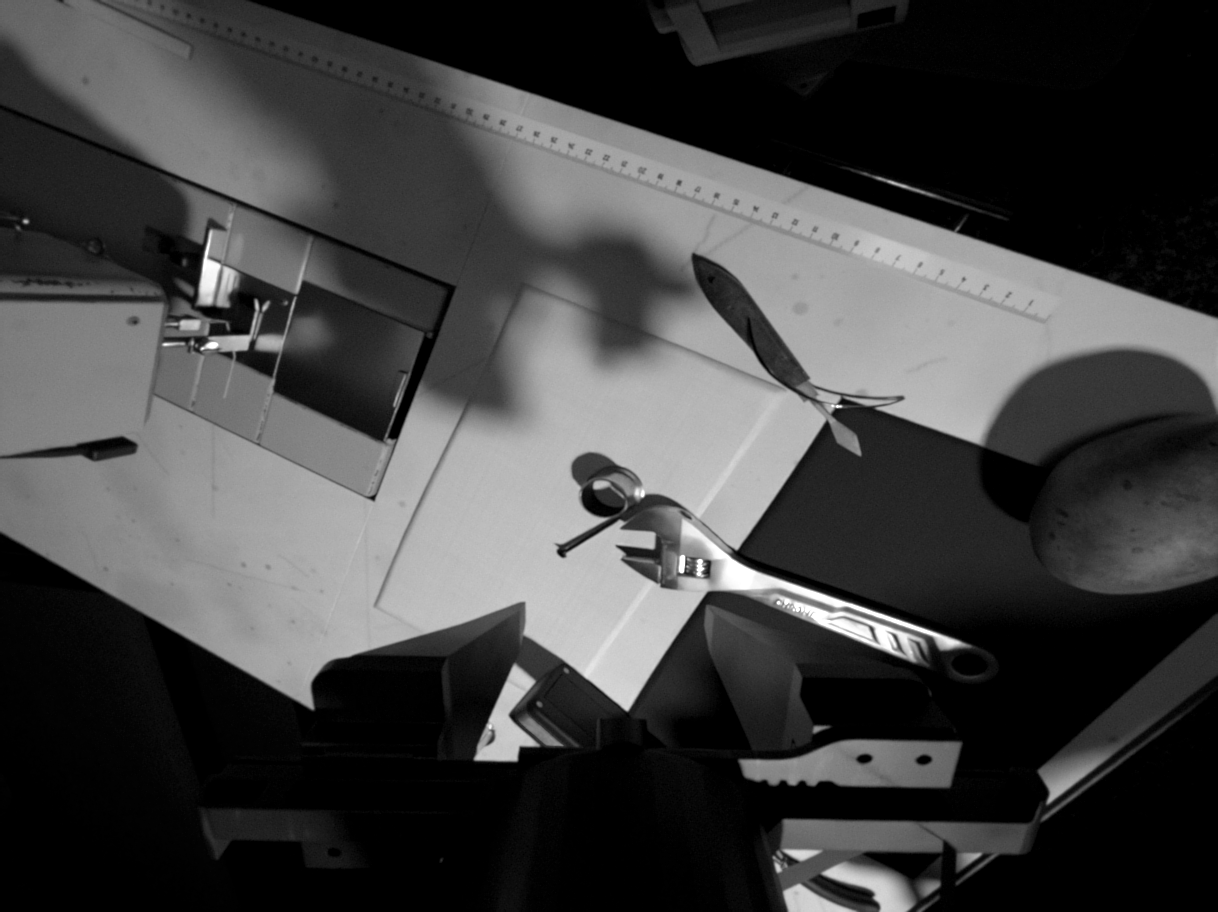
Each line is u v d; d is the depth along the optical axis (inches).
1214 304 34.26
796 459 13.14
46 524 22.18
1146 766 42.83
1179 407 10.78
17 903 99.32
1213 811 42.33
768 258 12.13
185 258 15.60
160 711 48.48
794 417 12.89
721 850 4.04
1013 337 11.24
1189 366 10.57
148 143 15.89
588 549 15.40
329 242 14.98
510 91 12.71
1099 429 11.25
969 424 11.90
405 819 5.13
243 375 17.03
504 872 3.95
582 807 4.22
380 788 5.48
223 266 16.13
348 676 5.60
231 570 19.82
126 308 11.32
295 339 16.12
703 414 13.44
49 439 11.52
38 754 55.89
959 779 5.59
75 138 16.61
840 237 11.62
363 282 14.97
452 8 42.20
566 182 12.91
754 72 10.78
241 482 18.50
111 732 50.89
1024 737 13.33
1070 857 46.55
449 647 6.12
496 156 13.20
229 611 20.46
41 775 56.91
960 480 12.19
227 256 15.99
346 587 18.45
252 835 5.20
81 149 16.43
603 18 39.50
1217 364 10.44
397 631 18.33
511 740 18.21
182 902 55.76
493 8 41.38
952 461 12.14
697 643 15.18
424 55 43.74
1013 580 12.47
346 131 14.10
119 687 48.53
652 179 12.35
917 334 11.72
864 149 37.22
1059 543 10.11
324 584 18.70
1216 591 11.39
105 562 21.76
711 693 15.50
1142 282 34.97
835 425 12.62
